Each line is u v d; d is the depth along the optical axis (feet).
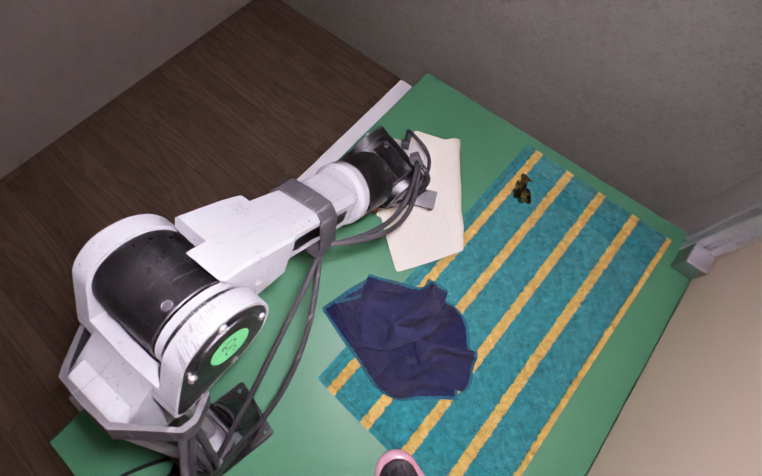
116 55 5.312
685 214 4.083
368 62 5.939
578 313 1.899
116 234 0.657
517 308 1.908
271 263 0.764
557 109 4.282
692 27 2.891
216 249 0.679
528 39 3.886
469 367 1.795
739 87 2.971
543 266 1.990
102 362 0.695
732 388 1.297
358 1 5.178
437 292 1.927
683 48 3.031
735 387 1.289
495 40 4.162
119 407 0.673
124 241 0.659
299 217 0.848
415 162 1.238
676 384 1.548
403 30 5.006
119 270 0.636
